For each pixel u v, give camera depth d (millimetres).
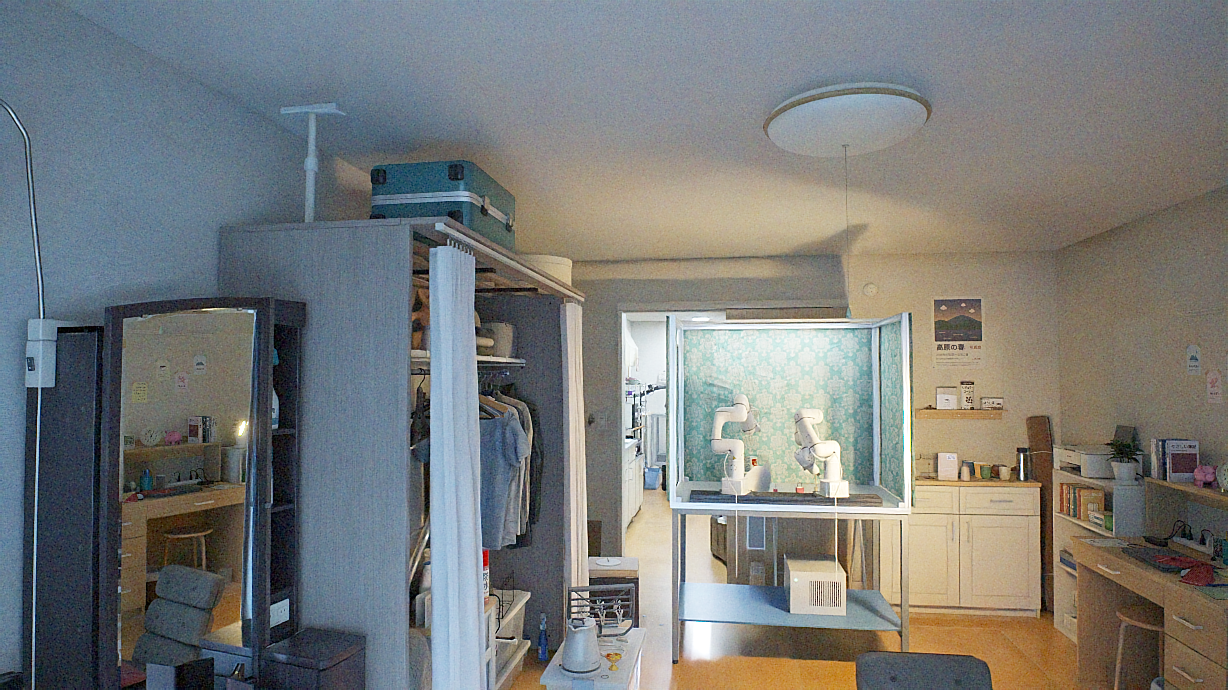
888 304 4797
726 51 1803
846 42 1746
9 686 999
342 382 1942
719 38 1732
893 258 4805
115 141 1679
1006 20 1620
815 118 2021
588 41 1750
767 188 3141
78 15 1570
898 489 3696
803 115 2028
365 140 2489
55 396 1408
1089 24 1627
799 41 1744
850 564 4719
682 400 4281
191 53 1788
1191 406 3233
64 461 1392
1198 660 2372
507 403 3398
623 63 1876
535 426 3529
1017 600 4145
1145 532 3333
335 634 1827
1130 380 3752
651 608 4397
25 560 1419
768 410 4230
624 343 5151
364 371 1933
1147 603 3227
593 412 5111
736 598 3905
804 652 3677
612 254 4880
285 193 2360
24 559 1420
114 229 1679
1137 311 3681
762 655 3643
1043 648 3673
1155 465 3211
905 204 3417
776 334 4251
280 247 1994
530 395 3771
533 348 3779
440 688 1902
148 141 1781
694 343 4328
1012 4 1547
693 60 1857
